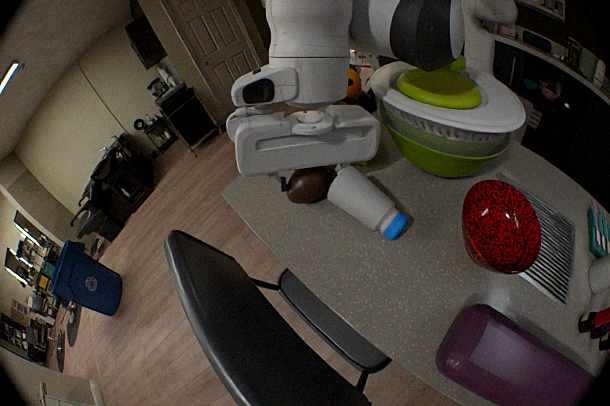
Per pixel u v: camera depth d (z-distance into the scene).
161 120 2.801
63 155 1.658
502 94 0.155
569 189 0.135
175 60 1.784
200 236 1.446
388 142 0.360
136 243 1.728
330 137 0.242
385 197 0.238
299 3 0.108
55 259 1.740
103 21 0.969
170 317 1.062
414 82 0.208
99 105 1.934
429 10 0.087
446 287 0.185
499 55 0.486
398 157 0.330
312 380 0.166
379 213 0.229
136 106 2.512
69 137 1.660
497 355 0.080
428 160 0.237
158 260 1.443
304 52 0.141
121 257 1.694
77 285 0.848
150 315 1.107
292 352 0.206
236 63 2.389
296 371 0.168
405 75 0.227
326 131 0.220
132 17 1.504
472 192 0.192
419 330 0.169
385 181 0.309
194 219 1.597
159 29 1.388
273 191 0.375
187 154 2.545
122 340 0.991
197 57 1.965
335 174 0.305
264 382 0.126
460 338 0.115
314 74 0.156
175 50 1.706
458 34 0.095
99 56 1.473
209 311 0.173
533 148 0.712
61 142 1.543
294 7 0.111
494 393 0.057
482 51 0.308
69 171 1.859
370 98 0.411
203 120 2.244
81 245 1.105
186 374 0.775
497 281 0.156
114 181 1.826
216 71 2.262
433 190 0.269
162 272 1.342
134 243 1.745
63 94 1.226
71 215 2.036
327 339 0.426
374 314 0.200
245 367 0.132
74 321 1.276
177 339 0.944
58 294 0.640
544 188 0.174
